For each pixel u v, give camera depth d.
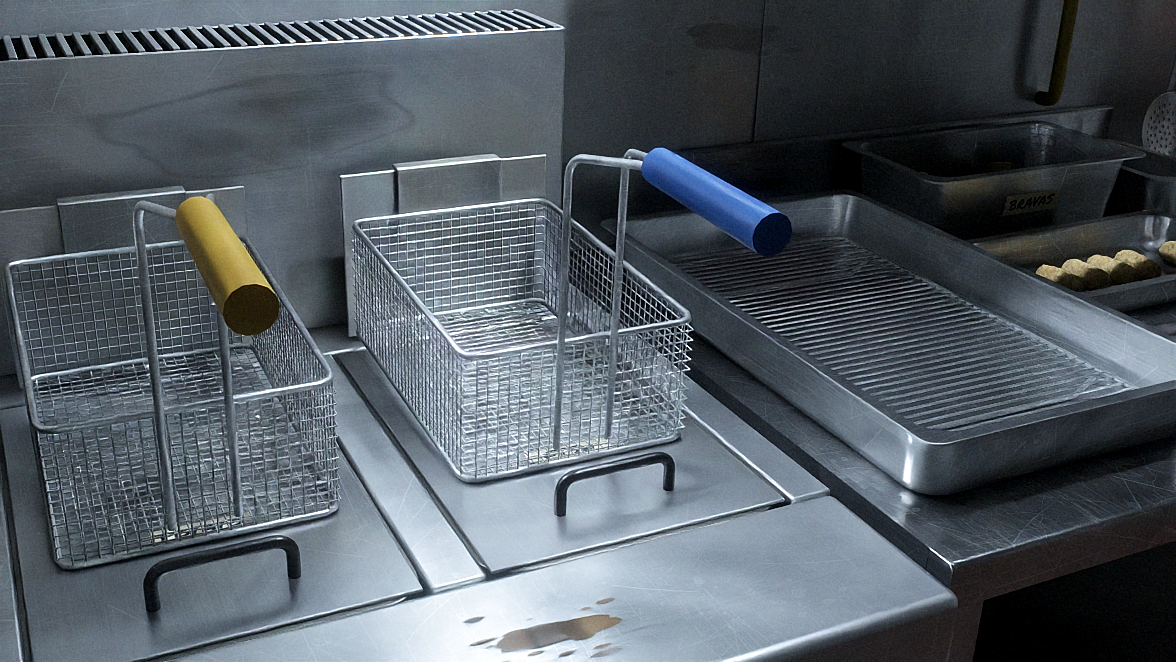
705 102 1.447
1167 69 1.760
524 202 1.196
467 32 1.174
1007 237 1.386
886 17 1.515
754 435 1.033
